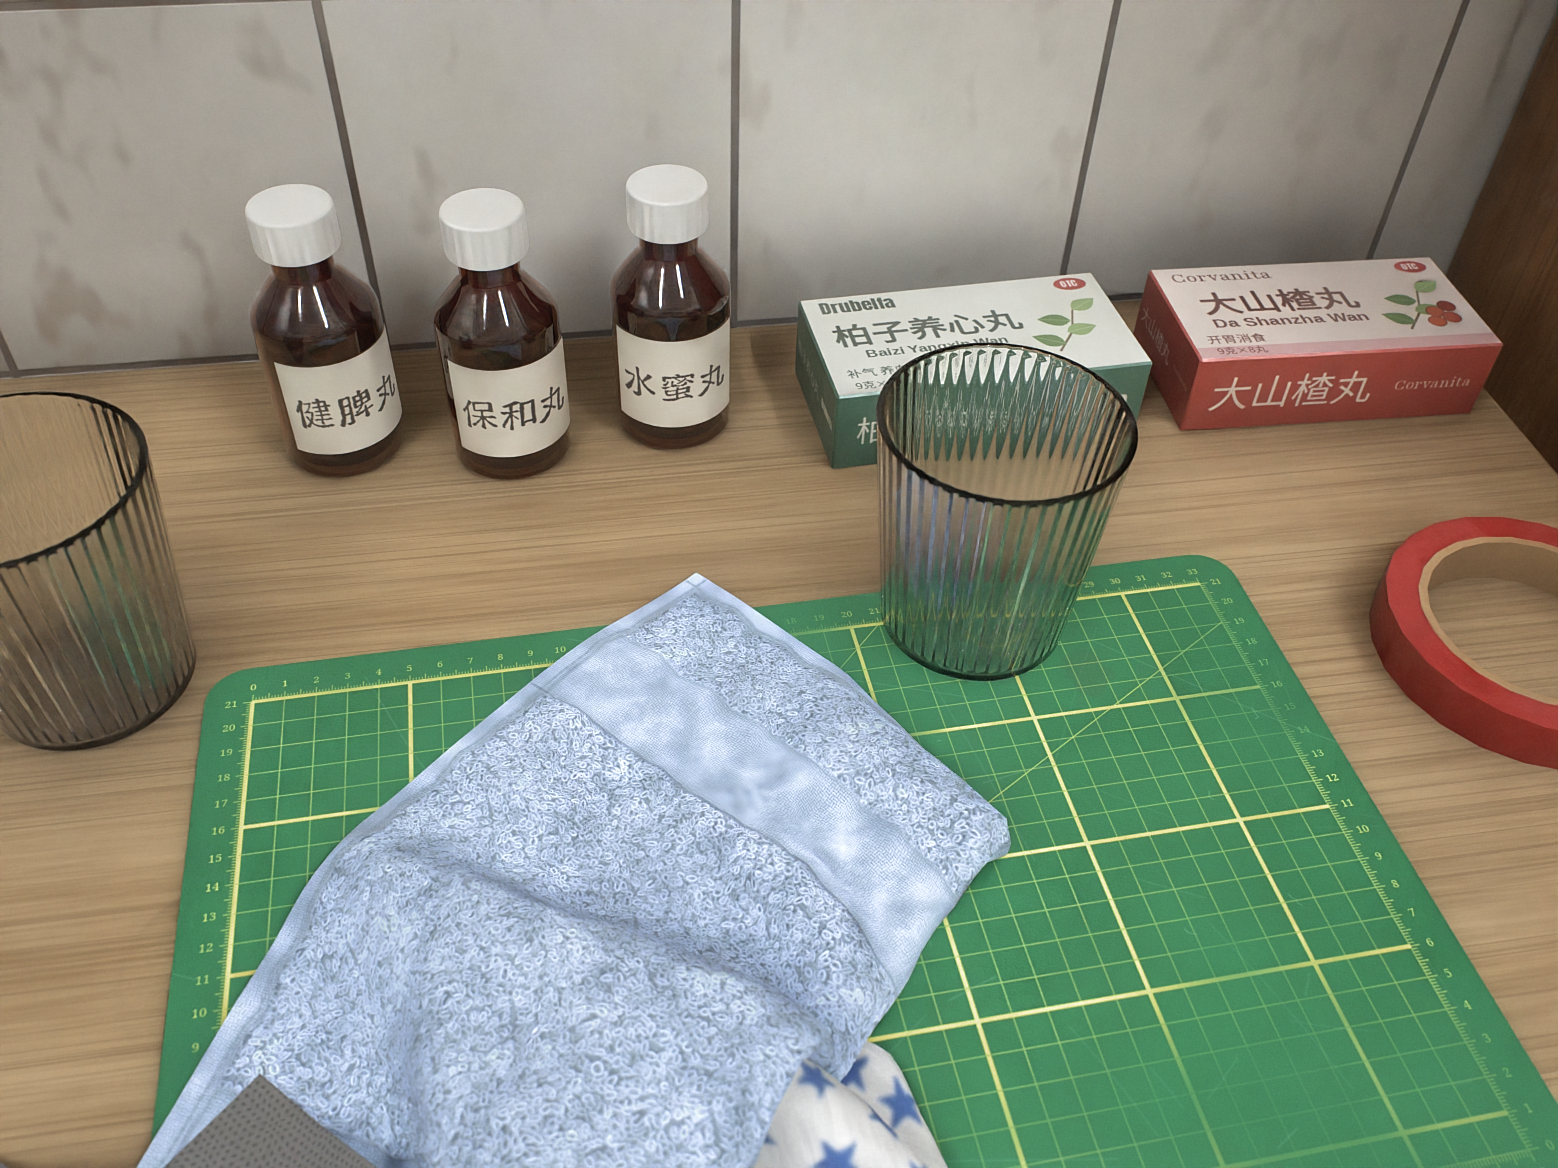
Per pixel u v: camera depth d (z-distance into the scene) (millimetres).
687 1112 307
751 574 504
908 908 387
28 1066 365
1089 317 564
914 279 615
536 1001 339
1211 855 420
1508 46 590
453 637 477
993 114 565
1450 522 508
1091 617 490
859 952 375
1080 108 570
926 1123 358
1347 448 566
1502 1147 358
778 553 512
